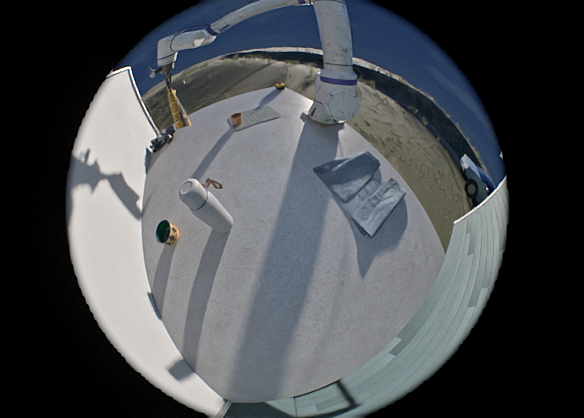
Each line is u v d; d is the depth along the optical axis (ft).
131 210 1.198
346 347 0.855
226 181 1.700
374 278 1.201
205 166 1.825
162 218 1.445
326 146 2.024
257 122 2.299
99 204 0.490
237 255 1.313
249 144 2.014
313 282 1.214
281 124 2.274
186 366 0.502
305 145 2.013
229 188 1.654
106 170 0.636
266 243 1.378
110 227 0.657
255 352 0.848
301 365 0.773
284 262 1.299
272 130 2.182
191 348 0.735
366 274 1.227
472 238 1.707
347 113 1.533
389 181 1.738
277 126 2.241
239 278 1.213
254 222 1.471
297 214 1.520
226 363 0.721
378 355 1.846
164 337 0.640
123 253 0.780
